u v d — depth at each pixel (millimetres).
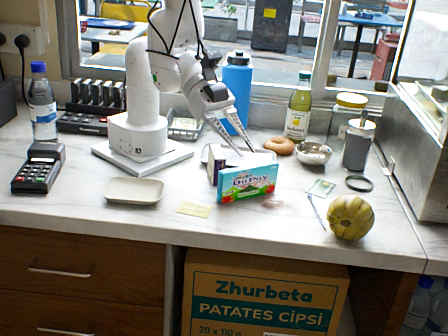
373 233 979
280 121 1439
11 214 947
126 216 958
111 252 1004
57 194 1010
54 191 1020
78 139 1264
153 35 953
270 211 1021
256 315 1142
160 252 993
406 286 1008
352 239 931
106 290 1056
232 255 1116
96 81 1356
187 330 1182
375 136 1437
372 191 1142
